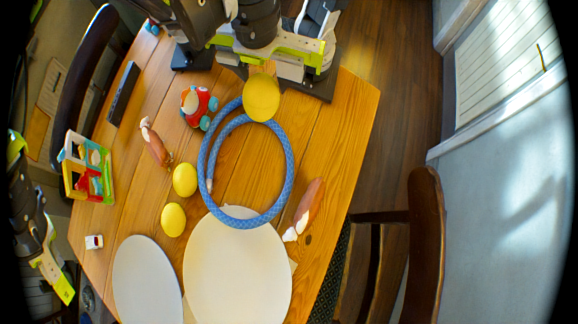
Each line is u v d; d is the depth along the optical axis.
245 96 0.320
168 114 0.518
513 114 0.527
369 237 1.212
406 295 0.406
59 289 0.110
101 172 0.436
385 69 1.405
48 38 0.612
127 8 1.092
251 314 0.432
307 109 0.524
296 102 0.526
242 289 0.441
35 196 0.110
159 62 0.547
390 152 1.302
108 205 0.471
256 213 0.455
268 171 0.497
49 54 0.668
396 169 1.284
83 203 0.467
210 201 0.441
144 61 0.549
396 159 1.295
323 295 0.700
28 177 0.097
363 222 0.678
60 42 0.745
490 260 0.536
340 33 1.445
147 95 0.528
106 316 1.050
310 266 0.463
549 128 0.310
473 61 0.993
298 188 0.492
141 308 0.421
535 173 0.375
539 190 0.344
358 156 0.507
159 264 0.441
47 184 0.877
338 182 0.495
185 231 0.469
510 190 0.507
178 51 0.535
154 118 0.516
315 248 0.470
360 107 0.528
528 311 0.266
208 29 0.163
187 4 0.136
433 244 0.354
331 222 0.480
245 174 0.495
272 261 0.452
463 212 0.801
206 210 0.479
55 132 0.369
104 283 0.430
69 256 0.925
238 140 0.508
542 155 0.344
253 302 0.437
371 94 0.535
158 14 0.347
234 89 0.530
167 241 0.463
